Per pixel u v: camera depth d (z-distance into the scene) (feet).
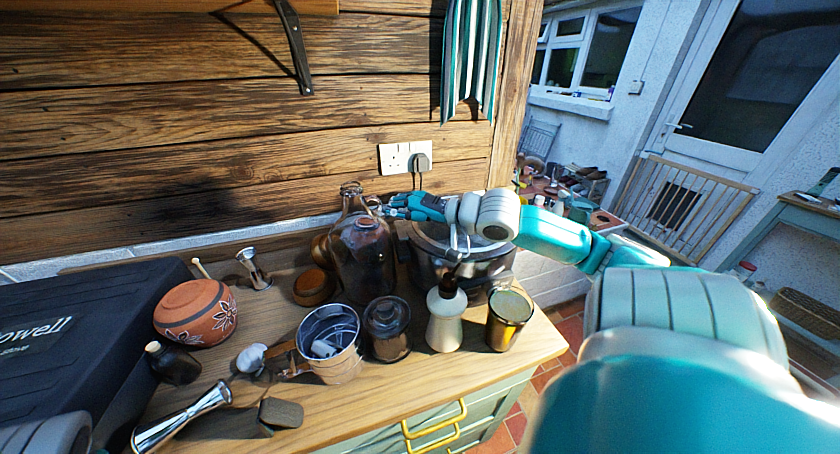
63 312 1.102
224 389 1.150
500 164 2.553
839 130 3.457
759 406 0.179
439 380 1.269
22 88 1.150
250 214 1.969
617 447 0.195
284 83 1.567
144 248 1.805
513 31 1.857
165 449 0.958
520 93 2.179
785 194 3.759
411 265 1.677
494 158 2.486
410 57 1.738
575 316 4.893
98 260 1.727
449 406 1.533
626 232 7.512
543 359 1.391
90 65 1.193
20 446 0.390
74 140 1.328
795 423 0.166
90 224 1.588
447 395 1.207
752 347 0.310
